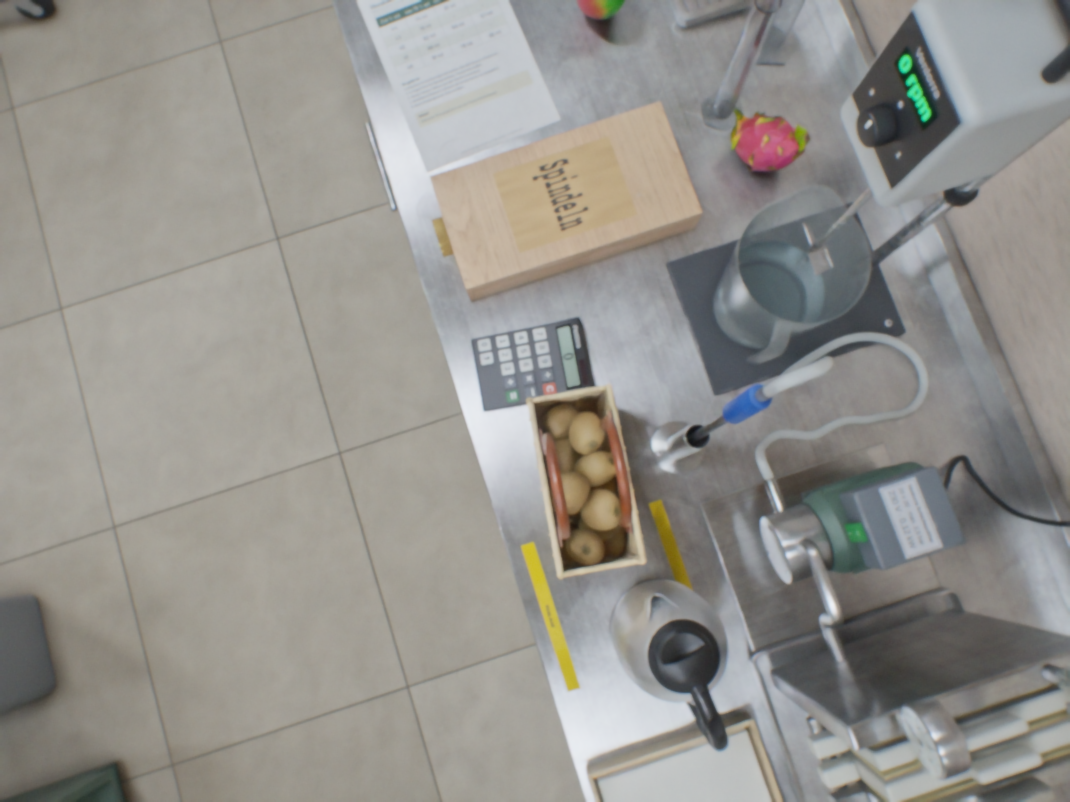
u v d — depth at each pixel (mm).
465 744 1880
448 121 1145
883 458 1038
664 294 1099
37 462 2008
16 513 1991
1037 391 974
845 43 1107
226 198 2095
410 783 1871
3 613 1816
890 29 1029
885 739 716
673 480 1062
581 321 1097
